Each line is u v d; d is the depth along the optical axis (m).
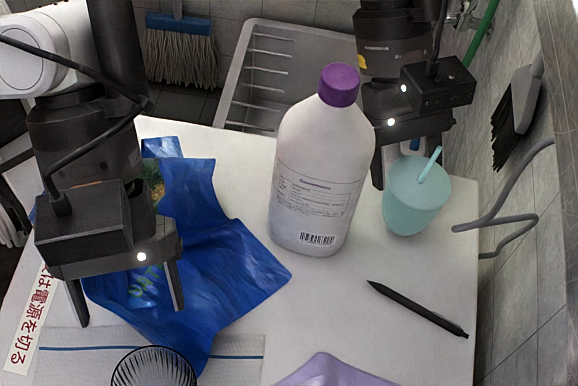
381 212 0.821
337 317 0.752
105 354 0.721
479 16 1.208
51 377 0.705
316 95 0.600
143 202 0.533
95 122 0.480
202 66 1.855
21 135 1.081
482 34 1.017
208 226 0.755
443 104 0.606
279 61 1.815
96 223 0.439
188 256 0.766
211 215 0.737
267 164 0.850
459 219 0.821
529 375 0.692
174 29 1.758
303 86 1.884
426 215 0.730
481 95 1.125
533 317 0.717
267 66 1.842
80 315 0.590
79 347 0.723
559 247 0.675
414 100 0.605
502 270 0.864
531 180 0.802
